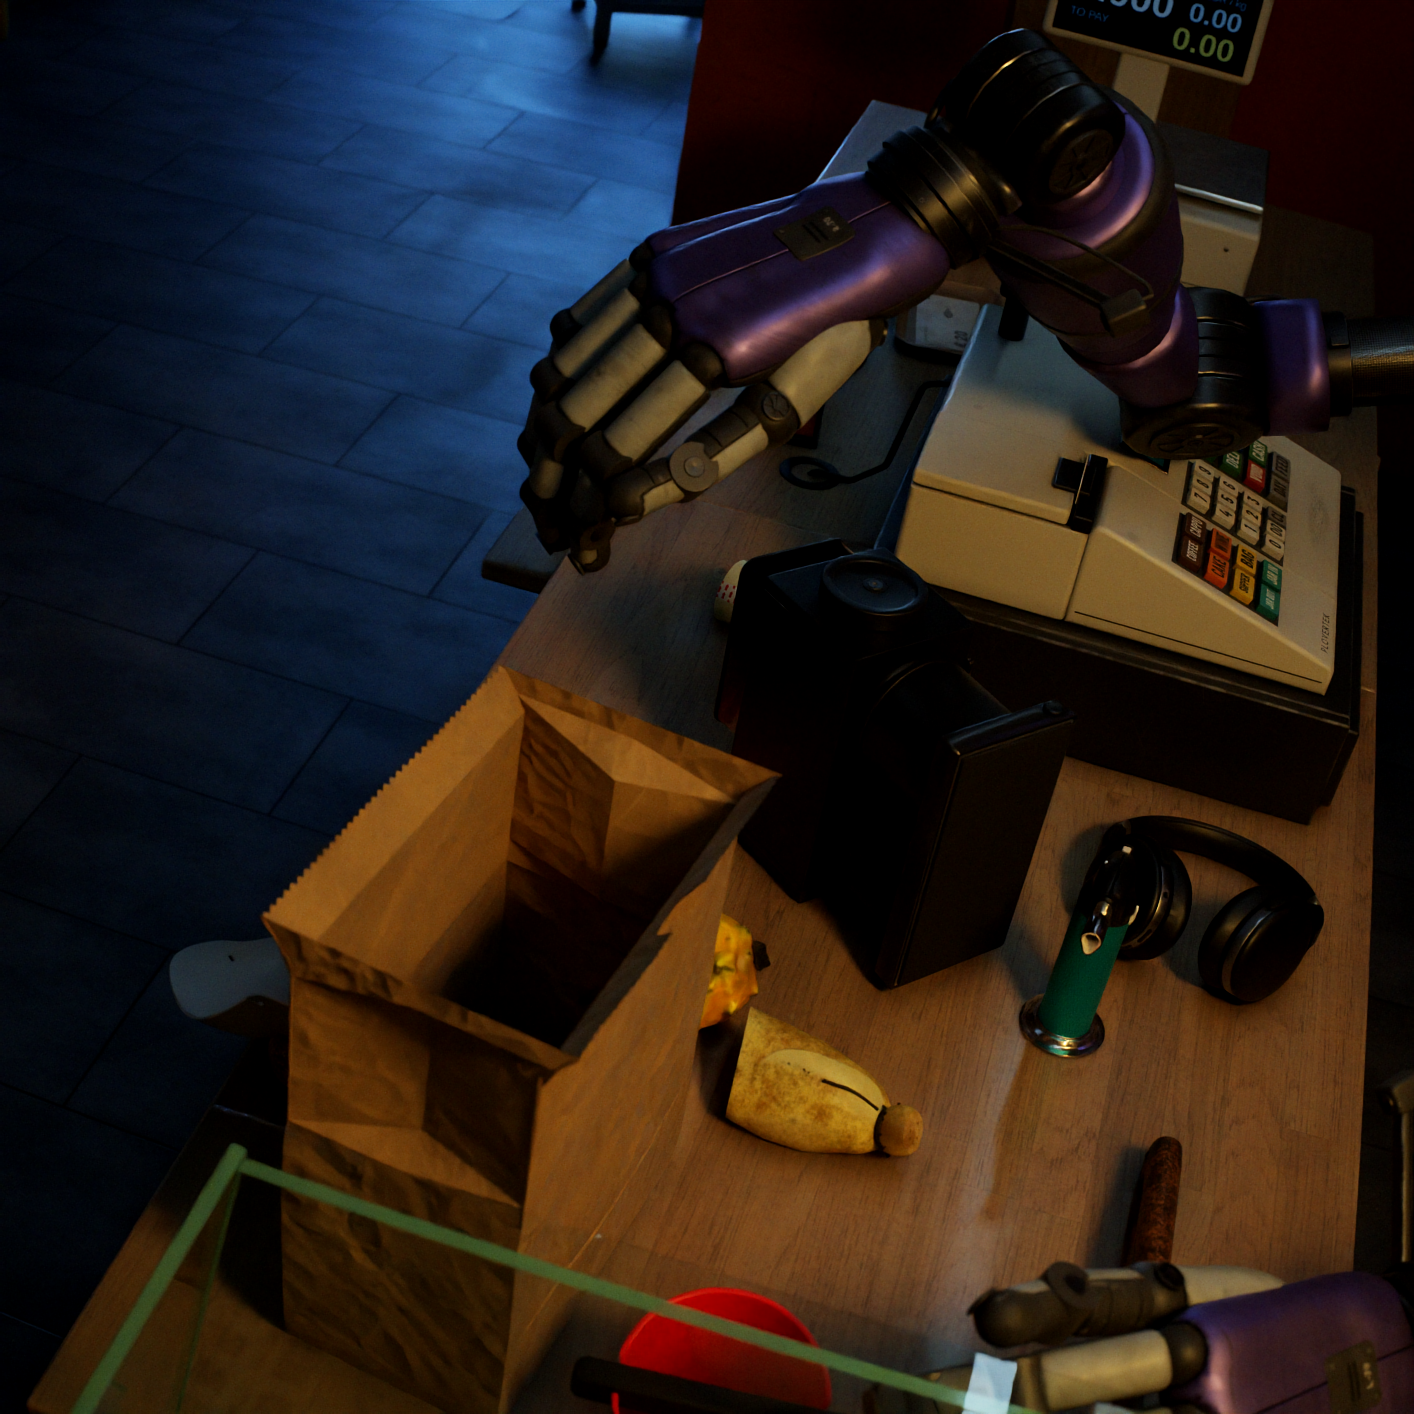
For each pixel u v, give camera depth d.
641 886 1.163
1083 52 3.694
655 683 1.693
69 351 3.815
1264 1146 1.376
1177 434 1.619
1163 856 1.472
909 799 1.371
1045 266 1.210
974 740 1.315
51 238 4.184
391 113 4.954
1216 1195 1.335
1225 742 1.646
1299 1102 1.415
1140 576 1.618
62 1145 2.348
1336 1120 1.405
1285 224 2.745
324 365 3.900
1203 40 2.259
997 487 1.617
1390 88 3.624
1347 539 1.847
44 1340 2.127
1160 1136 1.371
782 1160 1.309
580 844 1.162
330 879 0.996
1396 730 3.459
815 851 1.470
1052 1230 1.293
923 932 1.400
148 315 3.967
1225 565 1.637
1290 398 1.589
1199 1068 1.429
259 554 3.370
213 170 4.554
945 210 1.200
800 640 1.414
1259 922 1.440
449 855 1.119
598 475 1.181
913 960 1.415
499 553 2.199
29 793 2.824
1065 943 1.392
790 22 3.872
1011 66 1.200
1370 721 1.807
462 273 4.294
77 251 4.150
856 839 1.438
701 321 1.173
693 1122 1.324
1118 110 1.201
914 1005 1.440
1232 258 2.398
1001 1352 1.210
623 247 4.507
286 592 3.296
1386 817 3.256
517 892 1.228
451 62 5.292
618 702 1.666
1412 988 2.932
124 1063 2.466
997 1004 1.452
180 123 4.750
